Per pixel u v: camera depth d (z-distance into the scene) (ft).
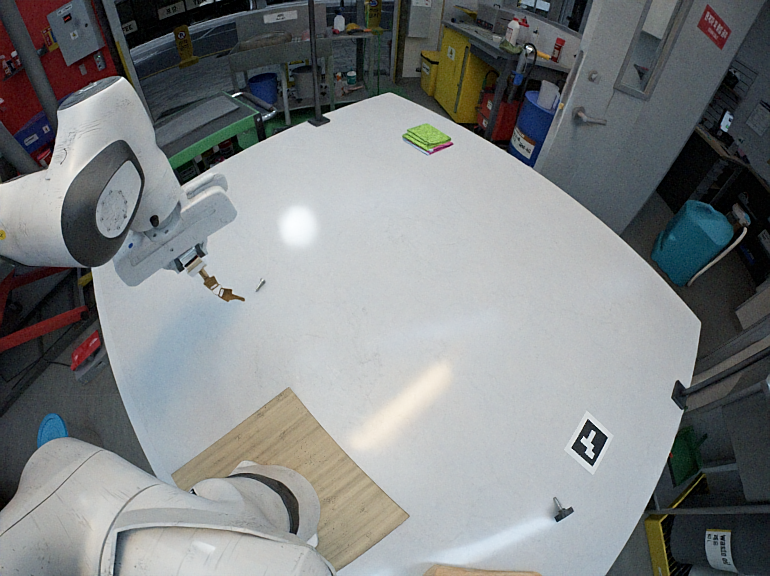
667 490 2.679
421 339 1.903
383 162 2.840
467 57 6.310
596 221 2.616
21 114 4.693
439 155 2.958
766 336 1.952
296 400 1.622
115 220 0.607
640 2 1.321
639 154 3.212
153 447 1.385
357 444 1.545
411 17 7.294
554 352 1.865
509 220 2.504
